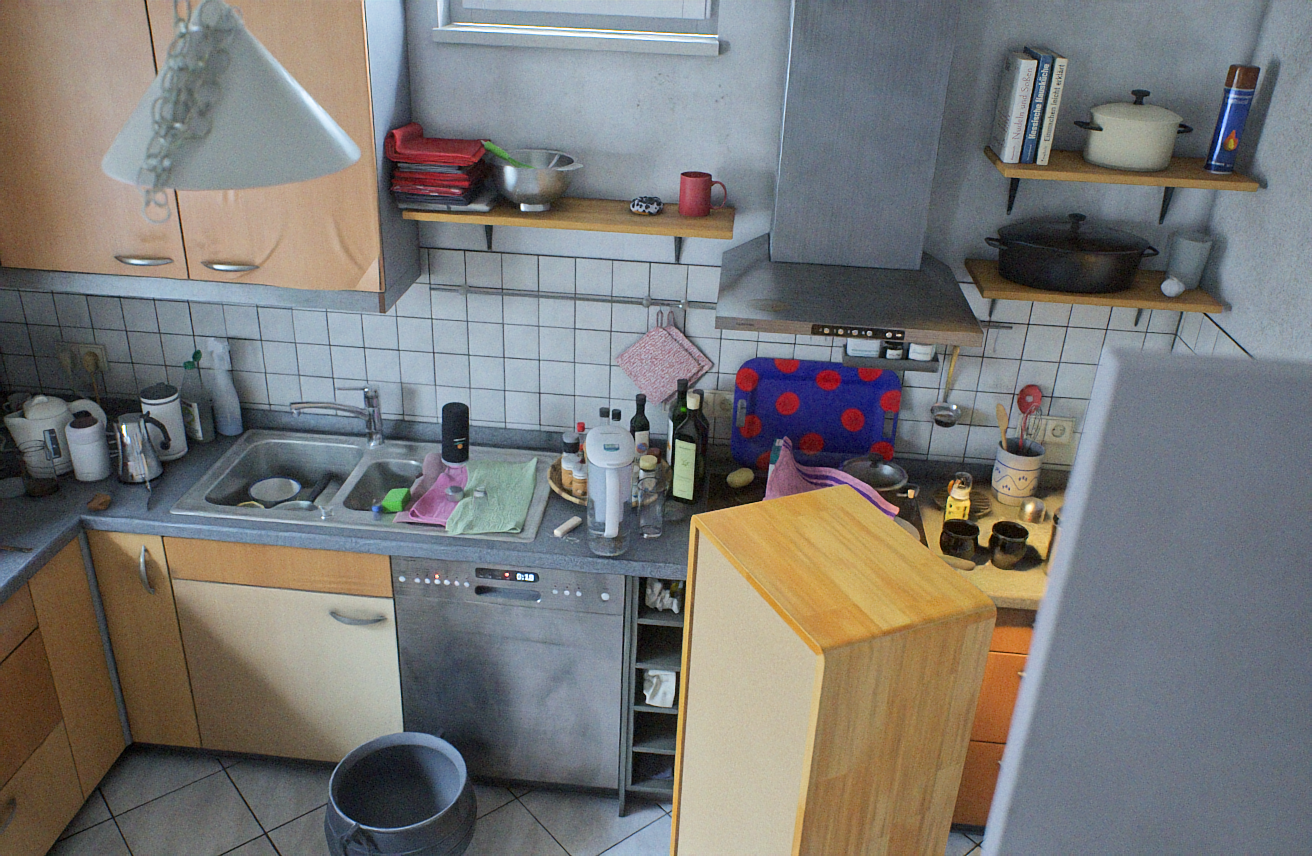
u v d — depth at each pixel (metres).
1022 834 1.094
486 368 3.113
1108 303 2.587
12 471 2.946
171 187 1.380
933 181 2.513
